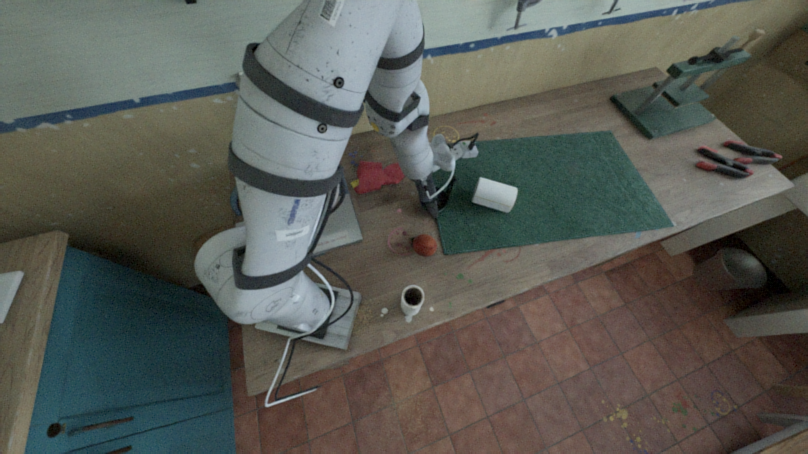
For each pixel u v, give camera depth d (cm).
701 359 147.1
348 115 21.7
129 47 53.3
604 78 111.4
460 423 128.9
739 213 137.5
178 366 96.9
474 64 84.4
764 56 142.2
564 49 91.6
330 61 18.4
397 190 81.8
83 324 70.5
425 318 65.5
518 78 95.7
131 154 71.6
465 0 67.3
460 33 74.2
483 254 73.8
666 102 103.3
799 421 121.1
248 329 62.6
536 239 76.1
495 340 146.2
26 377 55.0
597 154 91.6
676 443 129.6
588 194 83.9
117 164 72.6
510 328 149.4
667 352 147.7
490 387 136.2
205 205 96.3
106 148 68.1
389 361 139.2
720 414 135.7
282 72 18.5
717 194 87.0
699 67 84.1
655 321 154.9
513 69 91.4
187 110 67.0
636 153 93.3
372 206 78.9
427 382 135.8
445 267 71.6
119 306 81.4
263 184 22.6
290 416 126.9
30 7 44.8
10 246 66.6
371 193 80.9
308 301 46.7
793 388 135.3
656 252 174.7
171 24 52.5
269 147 21.2
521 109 100.6
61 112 58.5
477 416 130.4
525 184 84.5
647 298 160.7
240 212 59.4
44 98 55.5
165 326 96.4
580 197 83.3
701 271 163.9
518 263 73.1
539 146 92.0
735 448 129.6
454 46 76.8
